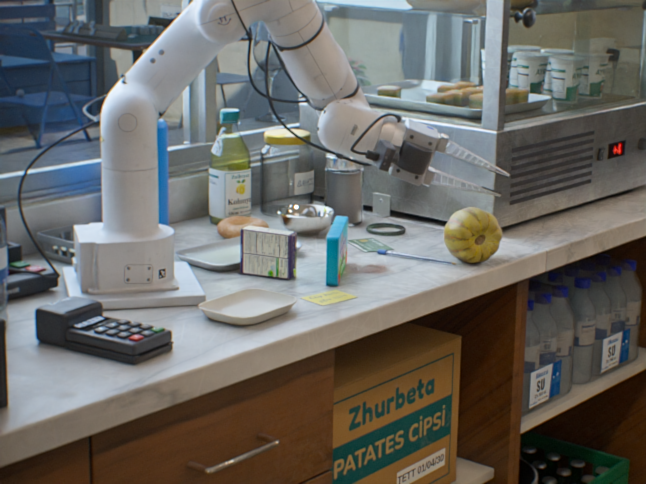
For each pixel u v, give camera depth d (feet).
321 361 6.502
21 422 5.075
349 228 8.194
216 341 6.060
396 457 7.522
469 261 7.442
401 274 7.235
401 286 7.012
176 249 7.583
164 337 5.859
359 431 7.201
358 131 6.623
